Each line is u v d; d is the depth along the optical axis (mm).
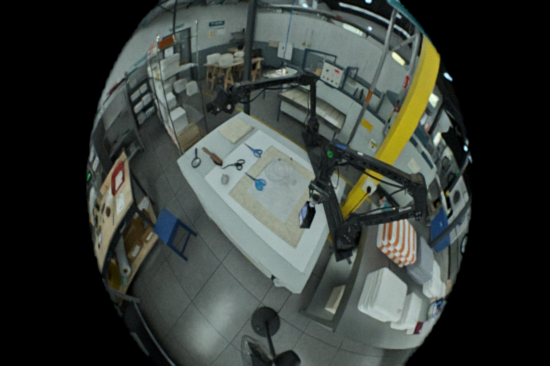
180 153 1910
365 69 3314
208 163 909
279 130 2736
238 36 4146
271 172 948
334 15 2566
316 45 3845
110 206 491
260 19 4026
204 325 914
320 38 3560
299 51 4385
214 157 896
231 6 2713
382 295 442
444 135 3325
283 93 2555
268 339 622
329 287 1182
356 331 456
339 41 3237
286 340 993
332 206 846
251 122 1229
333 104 2239
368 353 767
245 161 968
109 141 947
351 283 707
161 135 2256
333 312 993
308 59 4421
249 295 1227
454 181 1269
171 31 1678
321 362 816
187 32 2336
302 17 3260
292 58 4615
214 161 901
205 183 822
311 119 979
